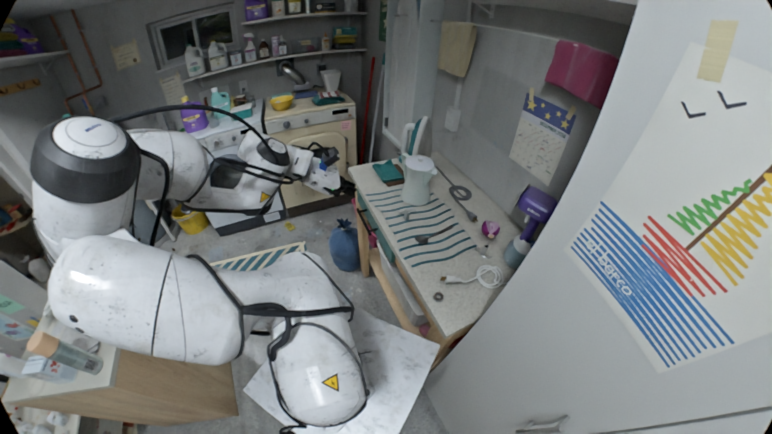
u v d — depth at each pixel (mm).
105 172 118
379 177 1137
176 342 142
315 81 2069
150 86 1313
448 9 900
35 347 189
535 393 357
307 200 2105
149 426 710
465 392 657
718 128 85
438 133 1335
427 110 1303
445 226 925
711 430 80
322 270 332
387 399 484
